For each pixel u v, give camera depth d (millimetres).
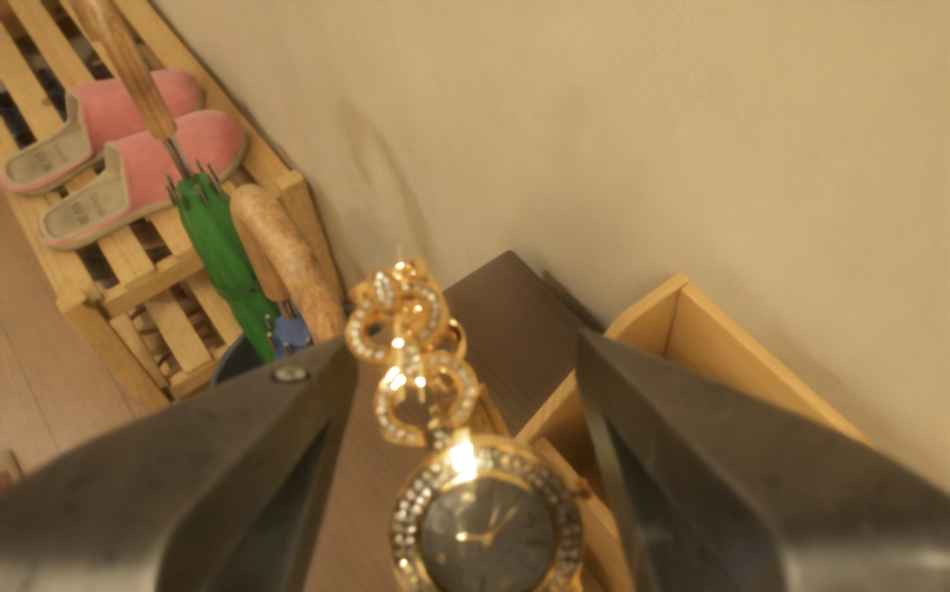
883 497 76
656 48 322
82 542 71
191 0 1019
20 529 72
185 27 1151
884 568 69
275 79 871
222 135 980
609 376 123
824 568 69
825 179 283
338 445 134
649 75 334
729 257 355
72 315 876
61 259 947
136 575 69
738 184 324
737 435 92
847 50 248
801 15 255
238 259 784
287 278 444
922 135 242
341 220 965
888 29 232
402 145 639
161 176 946
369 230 876
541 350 480
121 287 930
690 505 91
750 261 344
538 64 403
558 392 348
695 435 93
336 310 459
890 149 254
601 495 418
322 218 1054
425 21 485
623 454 123
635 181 385
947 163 239
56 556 70
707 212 351
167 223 967
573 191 442
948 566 69
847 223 286
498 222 556
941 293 267
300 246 443
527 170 476
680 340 366
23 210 998
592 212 437
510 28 407
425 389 471
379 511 431
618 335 337
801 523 72
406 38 522
